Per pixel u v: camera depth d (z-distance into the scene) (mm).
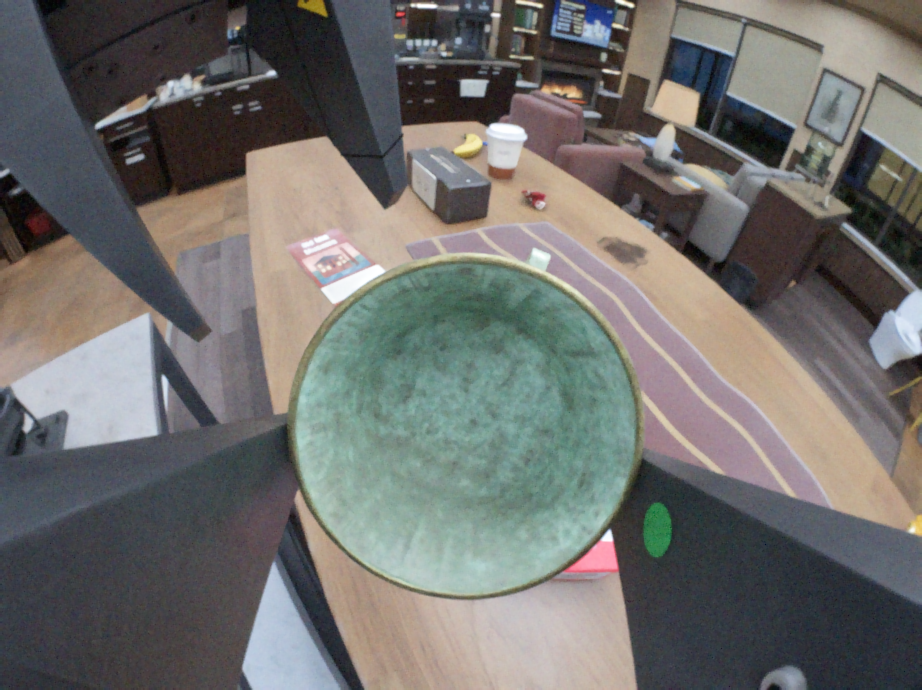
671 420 425
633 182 2125
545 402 125
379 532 92
